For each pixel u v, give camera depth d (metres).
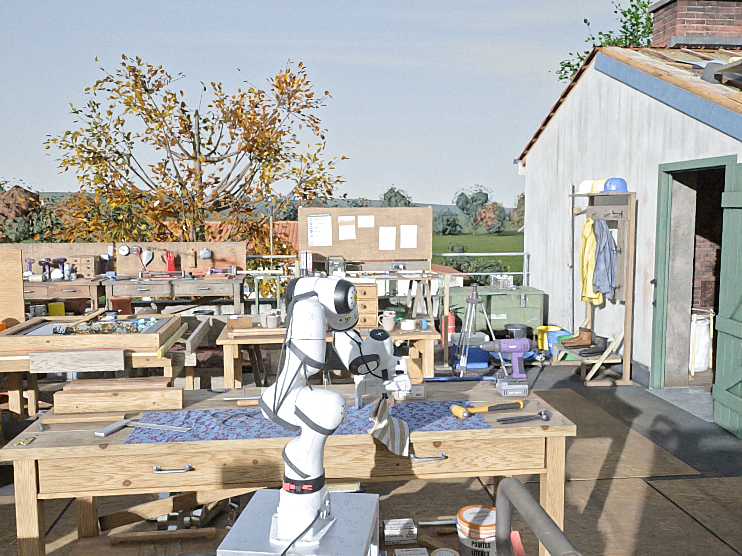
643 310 6.366
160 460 2.378
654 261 6.159
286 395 1.861
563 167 8.201
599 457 4.479
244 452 2.410
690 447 4.693
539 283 9.062
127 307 6.668
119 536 2.909
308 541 1.793
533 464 2.542
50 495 2.348
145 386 2.836
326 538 1.817
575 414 5.418
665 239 6.076
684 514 3.646
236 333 4.263
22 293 4.654
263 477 2.427
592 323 7.462
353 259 8.694
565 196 8.153
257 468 2.421
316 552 1.744
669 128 5.887
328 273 8.306
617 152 6.832
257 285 8.114
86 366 3.907
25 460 2.322
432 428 2.494
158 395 2.739
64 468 2.342
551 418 2.613
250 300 8.693
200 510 3.103
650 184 6.210
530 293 8.384
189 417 2.639
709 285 7.814
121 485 2.371
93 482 2.359
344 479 2.464
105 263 8.294
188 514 3.660
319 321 1.869
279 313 4.756
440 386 3.090
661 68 6.194
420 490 3.958
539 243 9.041
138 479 2.376
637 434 4.936
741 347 4.814
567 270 8.124
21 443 2.352
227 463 2.407
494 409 2.673
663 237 6.071
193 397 2.924
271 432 2.456
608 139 7.023
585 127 7.571
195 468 2.395
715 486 4.013
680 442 4.793
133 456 2.366
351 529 1.868
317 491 1.871
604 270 6.509
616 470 4.257
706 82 5.688
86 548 2.880
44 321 4.649
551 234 8.614
